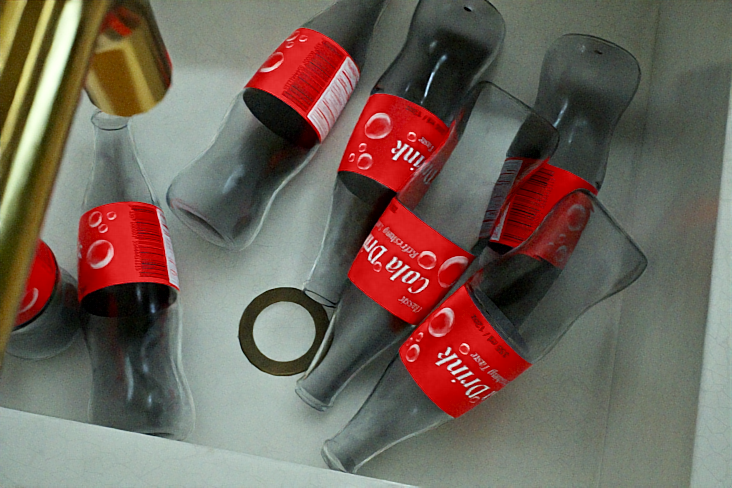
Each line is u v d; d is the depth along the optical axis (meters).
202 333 0.729
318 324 0.730
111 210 0.699
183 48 0.792
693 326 0.517
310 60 0.726
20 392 0.718
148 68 0.286
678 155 0.625
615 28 0.796
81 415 0.713
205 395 0.717
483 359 0.642
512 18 0.798
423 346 0.655
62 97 0.229
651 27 0.794
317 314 0.732
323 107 0.727
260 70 0.734
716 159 0.530
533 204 0.696
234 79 0.784
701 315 0.505
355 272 0.683
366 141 0.714
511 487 0.699
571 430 0.709
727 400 0.480
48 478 0.471
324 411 0.714
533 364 0.722
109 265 0.683
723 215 0.506
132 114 0.301
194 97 0.780
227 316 0.733
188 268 0.743
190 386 0.719
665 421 0.539
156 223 0.707
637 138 0.768
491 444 0.707
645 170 0.726
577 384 0.718
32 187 0.221
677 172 0.619
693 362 0.504
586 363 0.723
